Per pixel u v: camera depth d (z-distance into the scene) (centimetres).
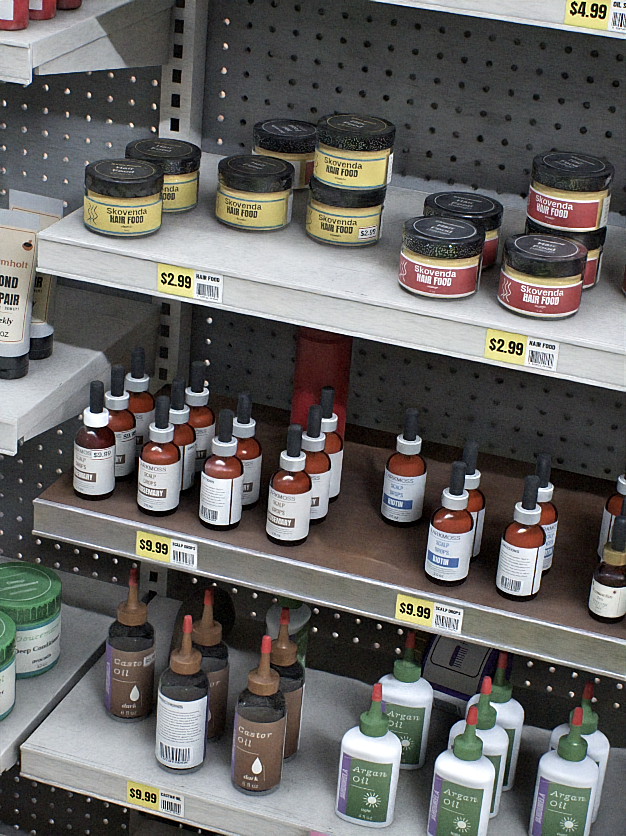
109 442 175.7
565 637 162.8
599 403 191.4
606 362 151.8
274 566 170.2
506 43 180.3
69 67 167.6
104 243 164.2
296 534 171.5
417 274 156.8
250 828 180.3
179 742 181.9
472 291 158.1
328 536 174.6
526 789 186.1
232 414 170.3
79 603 212.0
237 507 173.4
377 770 175.4
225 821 181.0
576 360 152.6
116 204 164.0
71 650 202.9
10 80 160.1
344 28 185.3
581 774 173.4
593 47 177.7
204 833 231.0
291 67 188.7
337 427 182.3
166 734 182.0
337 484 180.2
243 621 211.3
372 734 174.5
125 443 179.5
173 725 181.2
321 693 199.0
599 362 152.0
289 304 159.5
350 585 168.3
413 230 156.9
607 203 159.6
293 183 170.6
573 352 152.4
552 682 205.9
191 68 189.0
